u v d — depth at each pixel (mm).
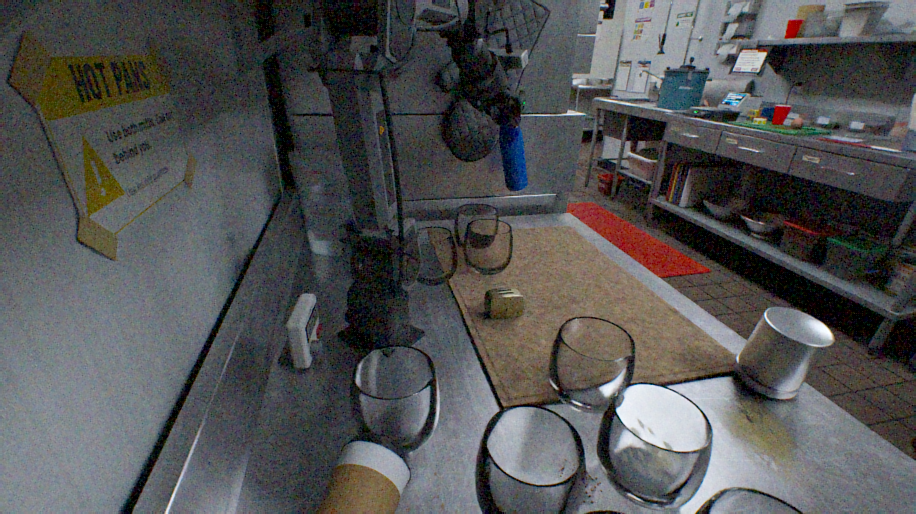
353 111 403
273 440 430
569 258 831
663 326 622
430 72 906
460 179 1029
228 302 529
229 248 550
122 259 306
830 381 1846
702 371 533
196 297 432
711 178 3150
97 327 272
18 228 216
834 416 476
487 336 590
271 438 432
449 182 1027
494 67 720
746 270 2825
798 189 2994
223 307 510
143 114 352
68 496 236
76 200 260
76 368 250
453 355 559
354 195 462
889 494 390
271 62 950
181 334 392
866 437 450
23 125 225
